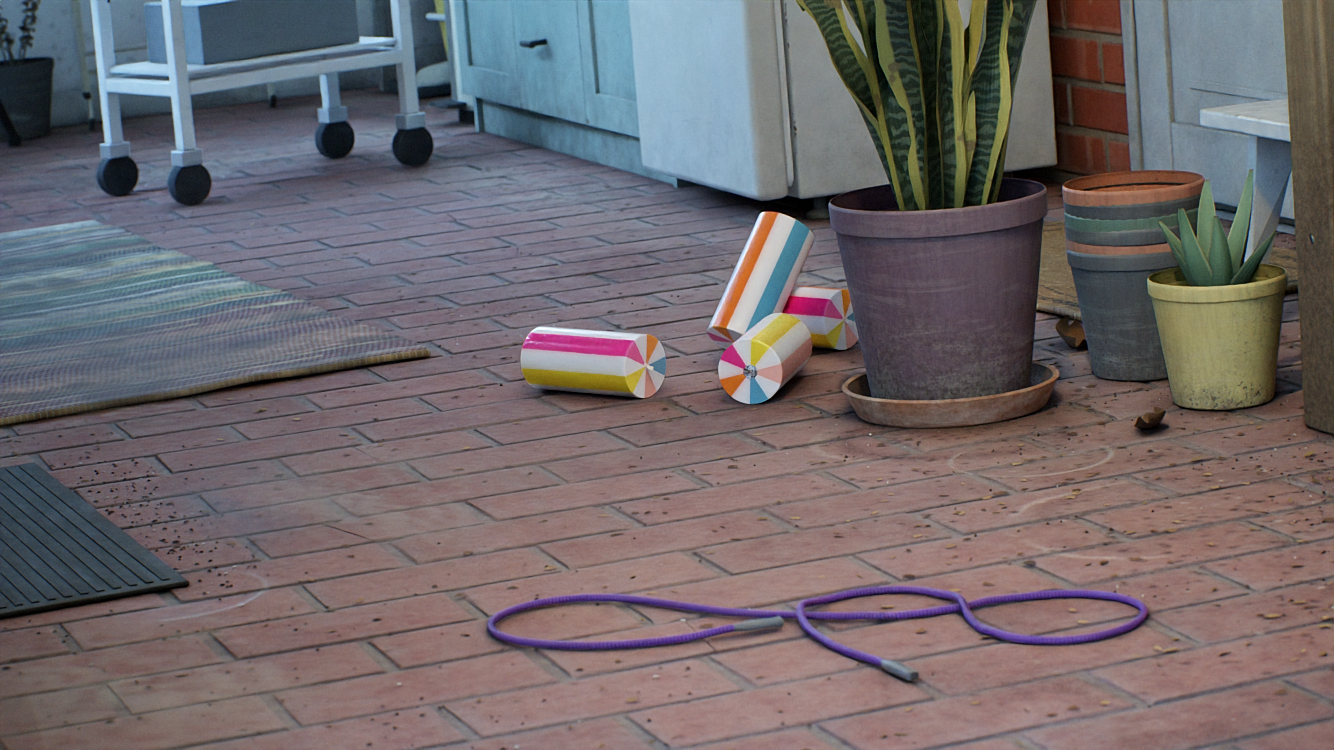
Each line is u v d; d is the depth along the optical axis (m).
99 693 2.578
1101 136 4.728
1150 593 2.618
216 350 4.029
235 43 5.499
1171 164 4.544
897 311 3.274
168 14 5.373
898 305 3.271
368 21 7.098
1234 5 4.331
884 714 2.360
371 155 5.890
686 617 2.666
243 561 2.972
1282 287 3.240
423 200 5.250
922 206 3.316
